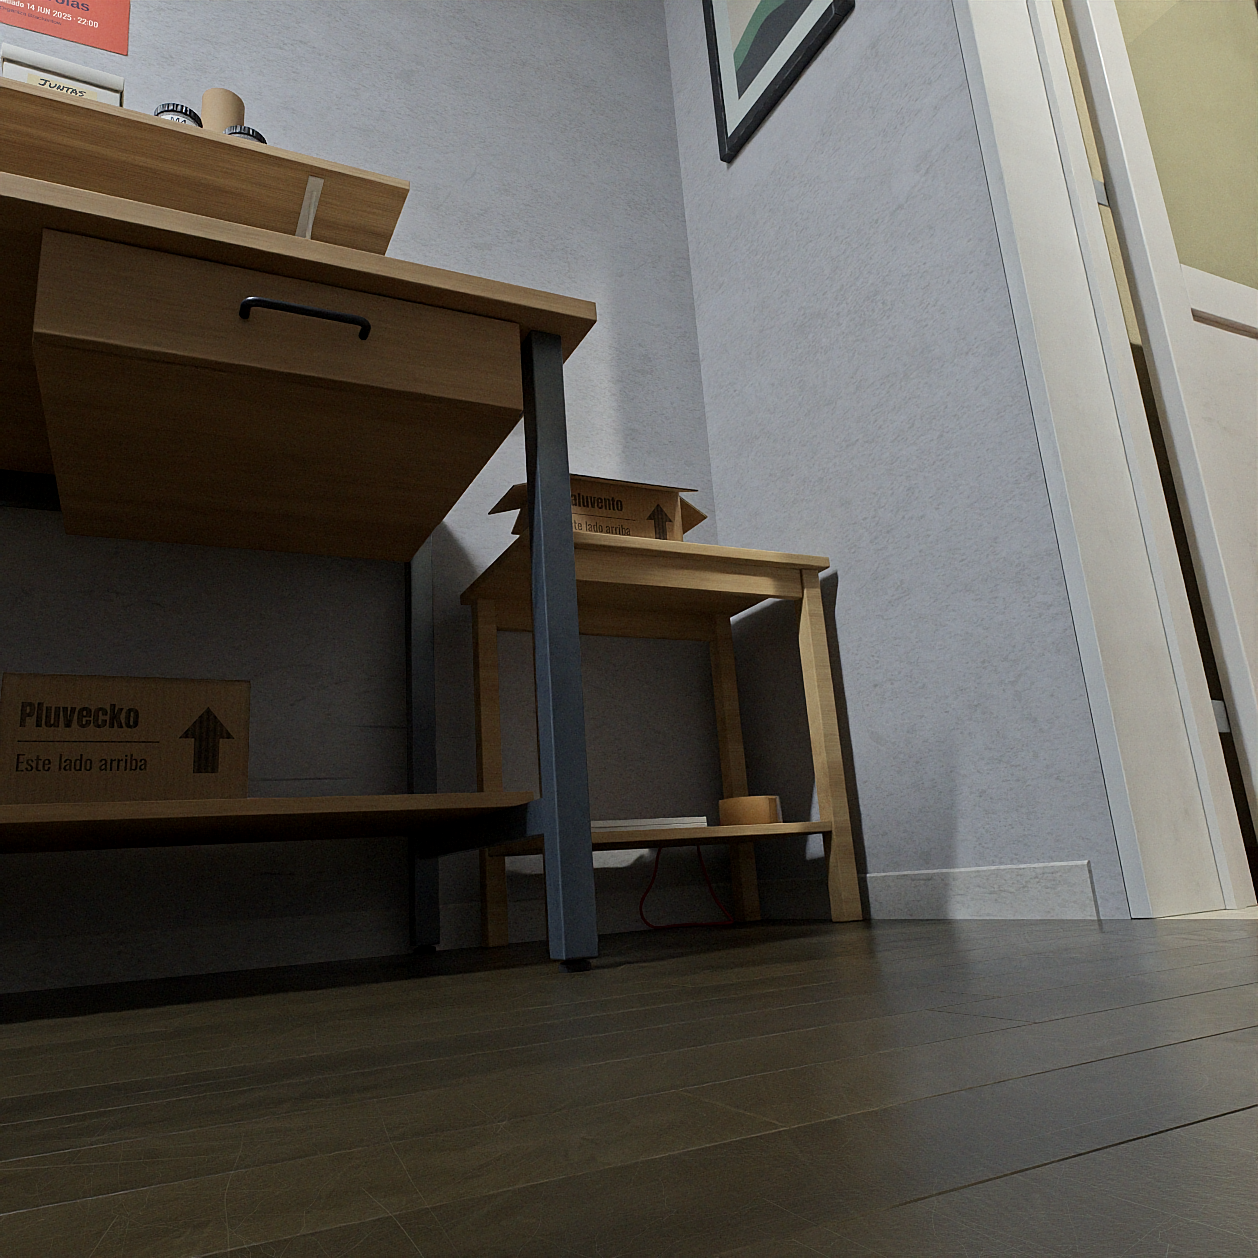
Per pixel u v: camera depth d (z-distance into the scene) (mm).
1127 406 1340
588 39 2238
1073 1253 210
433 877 1524
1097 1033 456
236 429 1101
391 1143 348
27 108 1426
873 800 1558
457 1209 269
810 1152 299
